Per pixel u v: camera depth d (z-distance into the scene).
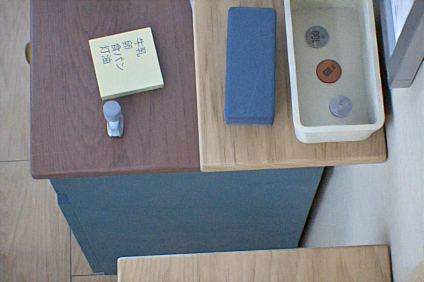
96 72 1.316
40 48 1.338
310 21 1.041
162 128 1.307
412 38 0.792
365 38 1.014
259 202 1.512
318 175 1.398
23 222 2.071
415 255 0.906
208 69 1.030
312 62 1.028
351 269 1.013
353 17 1.043
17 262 2.048
